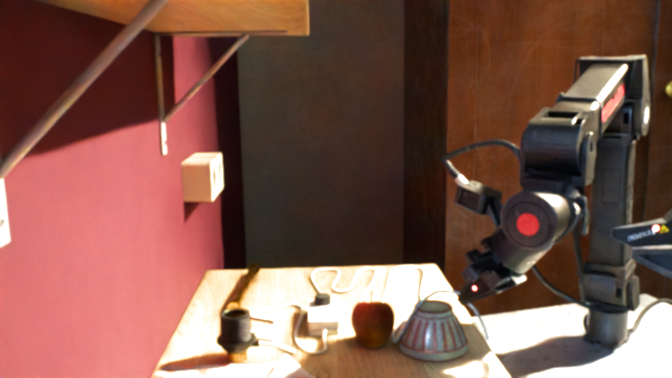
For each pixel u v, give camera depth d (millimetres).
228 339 811
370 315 844
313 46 1843
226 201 1535
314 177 1915
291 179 1912
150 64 829
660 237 658
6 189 429
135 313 733
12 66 442
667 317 1100
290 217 1934
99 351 607
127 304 703
